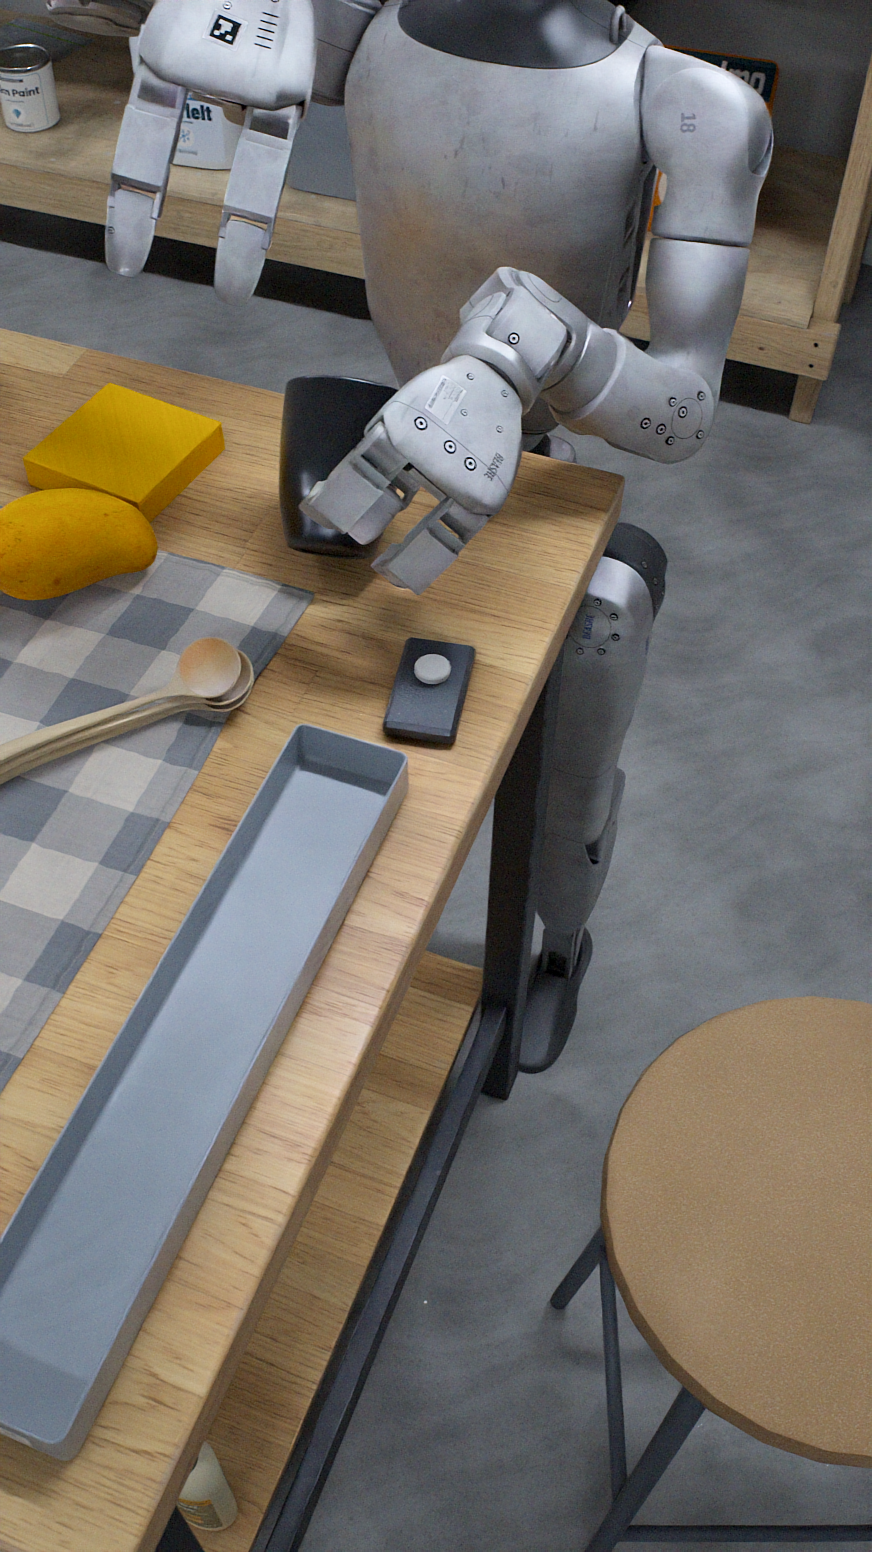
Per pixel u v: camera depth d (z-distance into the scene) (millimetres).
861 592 2218
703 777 1983
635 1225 955
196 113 2507
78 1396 624
